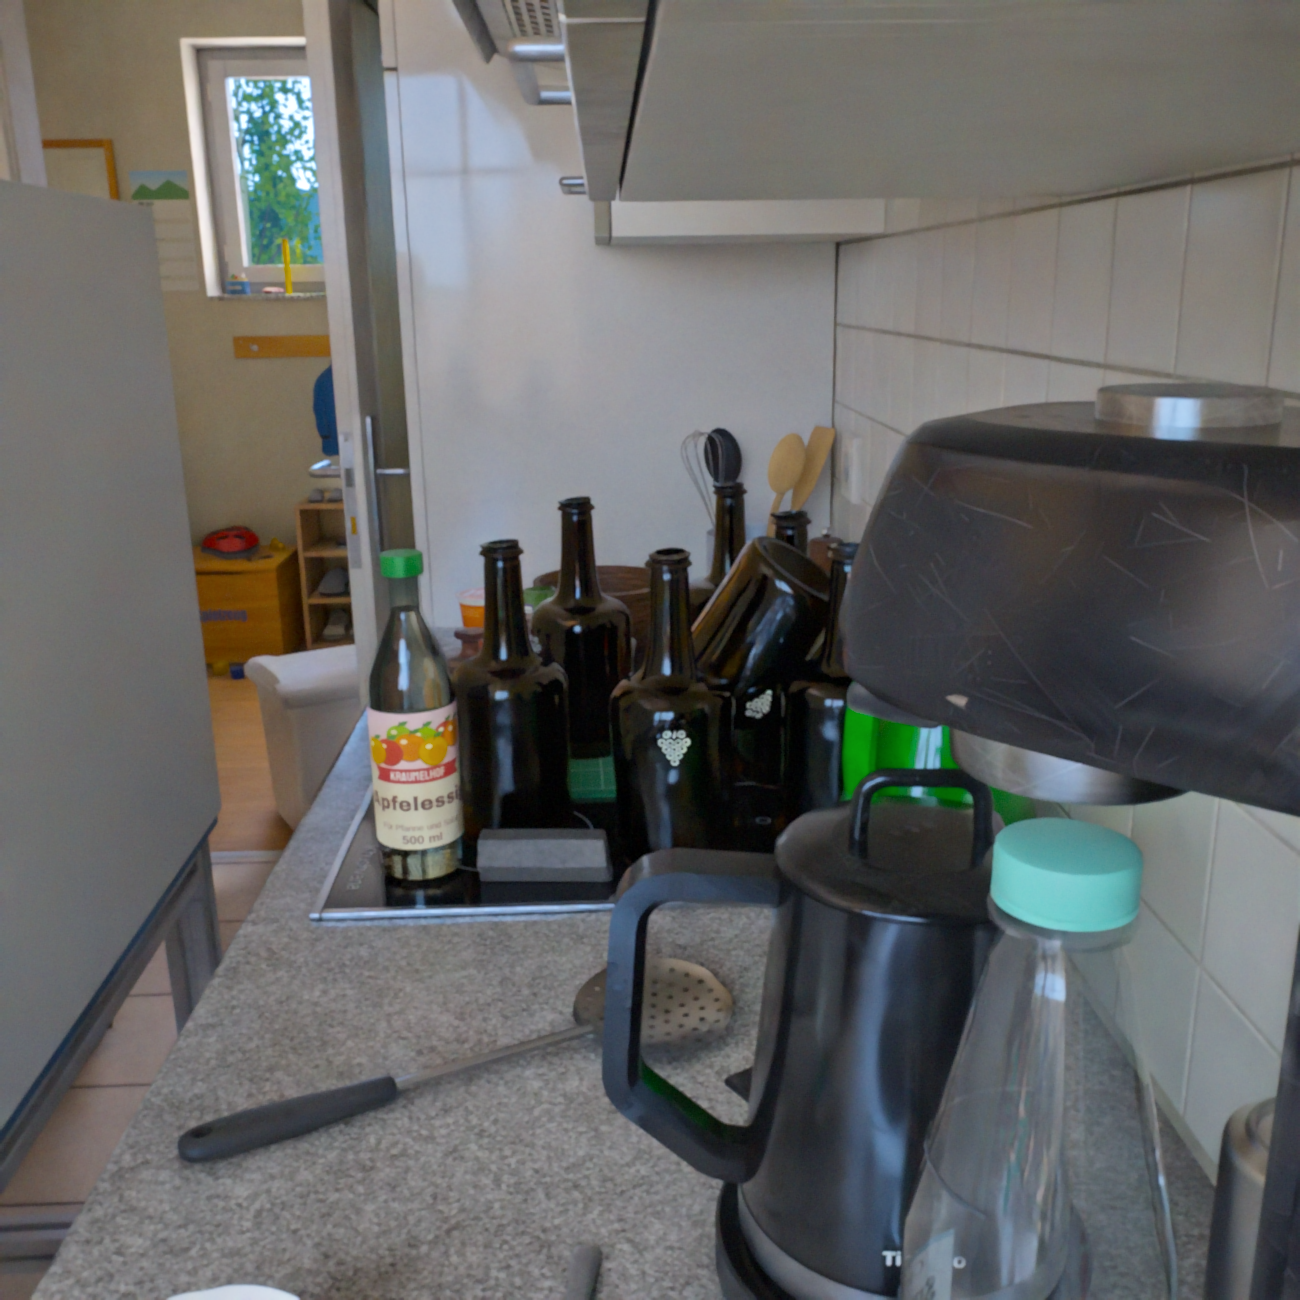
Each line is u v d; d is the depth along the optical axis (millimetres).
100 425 1146
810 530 1836
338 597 4821
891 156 571
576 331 1748
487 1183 697
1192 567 271
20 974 955
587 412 1778
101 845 1119
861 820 570
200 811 1402
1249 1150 462
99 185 4683
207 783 1431
